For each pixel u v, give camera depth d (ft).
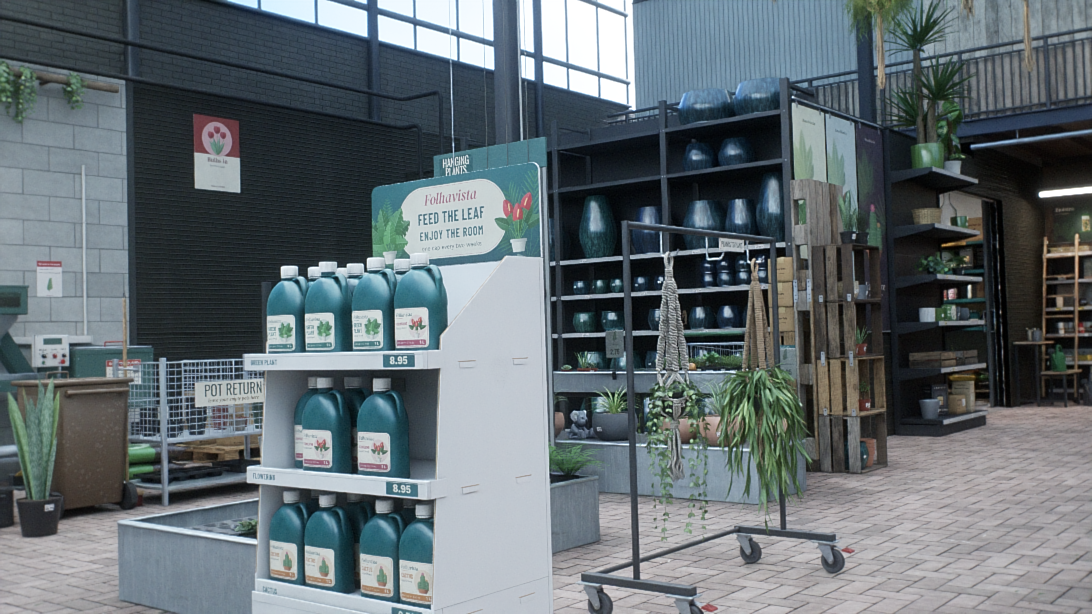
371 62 39.810
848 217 25.635
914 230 33.326
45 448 19.961
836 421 25.263
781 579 14.639
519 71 23.054
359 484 7.848
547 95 48.181
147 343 32.187
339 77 38.867
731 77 49.702
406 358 7.564
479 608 7.805
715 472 21.548
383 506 7.965
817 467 25.489
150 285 32.350
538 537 8.354
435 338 7.660
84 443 22.006
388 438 7.873
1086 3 40.475
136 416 24.819
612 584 12.666
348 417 8.346
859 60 38.528
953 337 50.873
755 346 14.969
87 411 22.055
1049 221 48.331
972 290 48.004
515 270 8.289
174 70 33.688
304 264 36.848
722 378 23.893
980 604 13.024
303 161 37.019
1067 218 47.833
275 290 8.713
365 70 39.851
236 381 24.611
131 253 31.910
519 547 8.176
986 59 40.598
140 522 14.397
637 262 33.654
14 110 29.443
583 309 35.389
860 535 17.587
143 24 32.934
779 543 17.128
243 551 12.884
